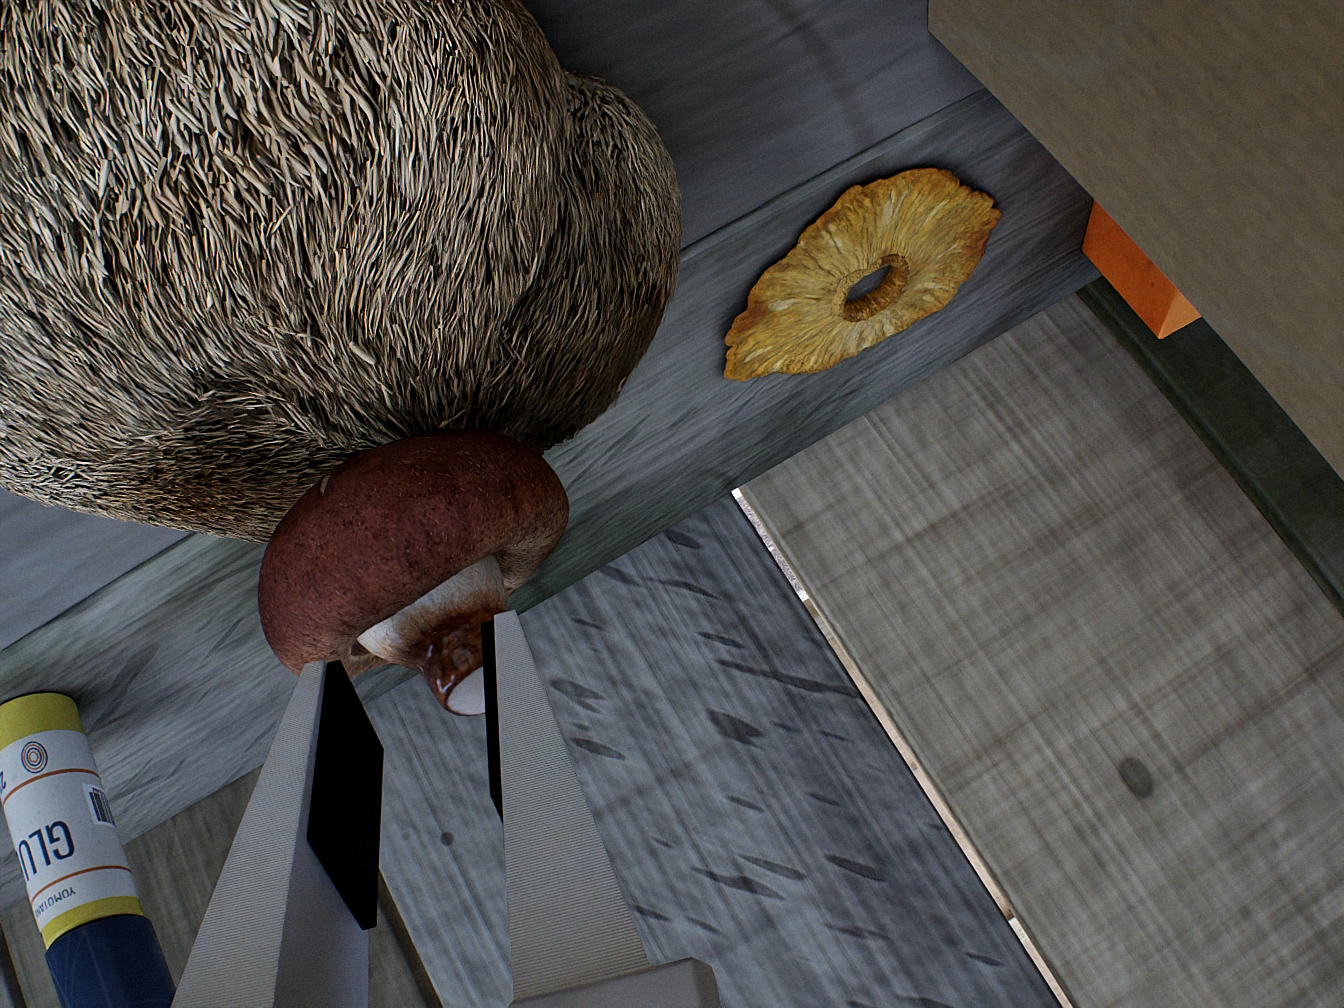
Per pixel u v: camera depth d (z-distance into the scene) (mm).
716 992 91
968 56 241
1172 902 336
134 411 145
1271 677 357
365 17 127
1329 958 320
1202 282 207
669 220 191
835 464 411
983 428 407
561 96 161
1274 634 362
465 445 160
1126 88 195
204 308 137
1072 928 338
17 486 154
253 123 124
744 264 293
